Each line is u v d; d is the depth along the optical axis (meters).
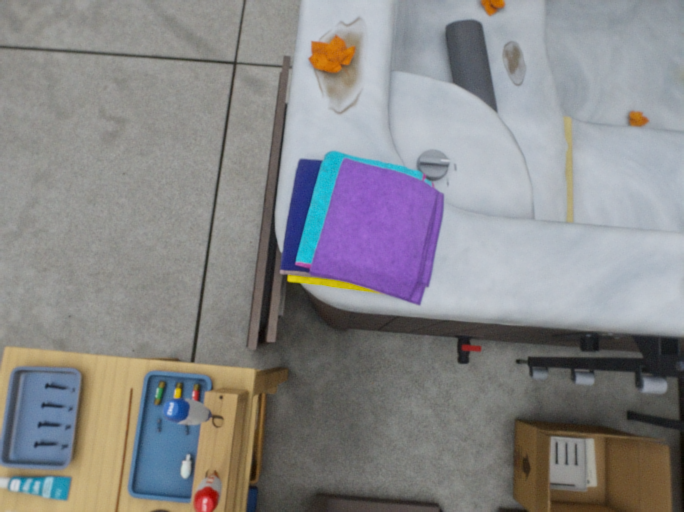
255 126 1.696
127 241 1.610
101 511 0.766
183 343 1.546
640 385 0.769
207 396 0.716
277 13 1.787
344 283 0.656
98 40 1.759
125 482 0.775
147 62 1.743
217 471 0.696
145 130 1.690
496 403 1.518
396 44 0.951
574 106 1.592
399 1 0.977
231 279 1.588
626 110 1.591
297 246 0.651
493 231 0.677
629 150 1.219
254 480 1.387
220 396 0.715
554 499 1.458
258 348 1.545
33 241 1.608
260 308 0.821
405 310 0.669
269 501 1.455
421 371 1.535
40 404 0.796
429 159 0.710
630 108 1.592
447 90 0.758
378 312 0.704
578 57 1.628
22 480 0.756
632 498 1.327
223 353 1.541
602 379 1.535
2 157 1.666
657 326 0.658
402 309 0.667
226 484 0.692
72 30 1.766
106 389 0.803
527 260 0.669
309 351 1.545
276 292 0.825
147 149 1.676
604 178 1.203
